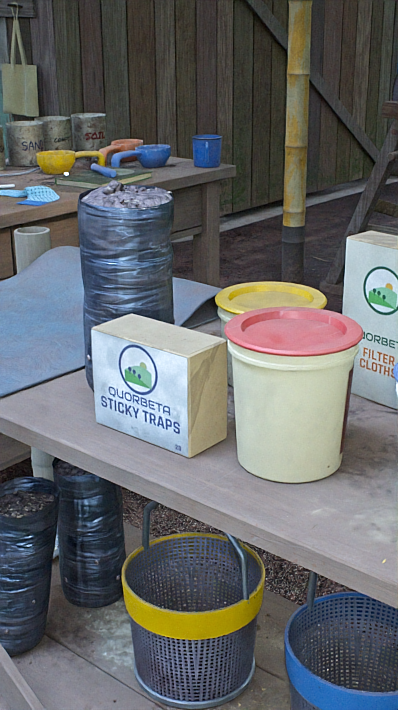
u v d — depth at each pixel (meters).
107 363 0.788
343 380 0.697
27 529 1.065
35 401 0.867
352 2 5.914
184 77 4.888
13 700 0.947
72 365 0.944
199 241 2.620
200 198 2.559
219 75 5.097
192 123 5.019
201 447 0.766
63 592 1.201
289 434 0.697
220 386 0.766
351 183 6.612
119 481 0.752
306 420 0.693
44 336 1.024
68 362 0.950
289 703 1.028
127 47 4.539
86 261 0.836
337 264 4.086
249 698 1.036
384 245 0.809
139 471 0.737
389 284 0.814
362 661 1.017
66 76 4.302
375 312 0.833
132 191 0.838
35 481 1.134
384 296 0.821
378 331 0.836
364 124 6.364
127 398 0.784
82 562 1.168
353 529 0.655
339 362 0.681
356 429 0.807
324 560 0.629
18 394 0.883
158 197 0.822
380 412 0.840
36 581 1.087
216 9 4.966
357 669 1.021
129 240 0.815
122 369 0.778
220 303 0.869
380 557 0.622
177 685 1.054
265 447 0.709
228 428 0.810
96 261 0.826
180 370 0.734
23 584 1.078
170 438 0.764
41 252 1.293
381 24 6.237
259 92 5.401
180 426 0.752
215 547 1.109
